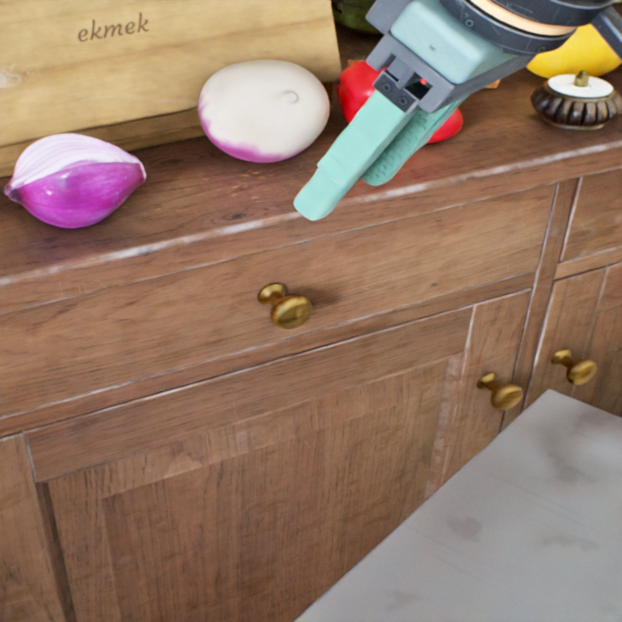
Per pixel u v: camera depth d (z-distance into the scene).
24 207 0.708
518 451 0.747
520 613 0.627
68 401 0.746
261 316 0.784
